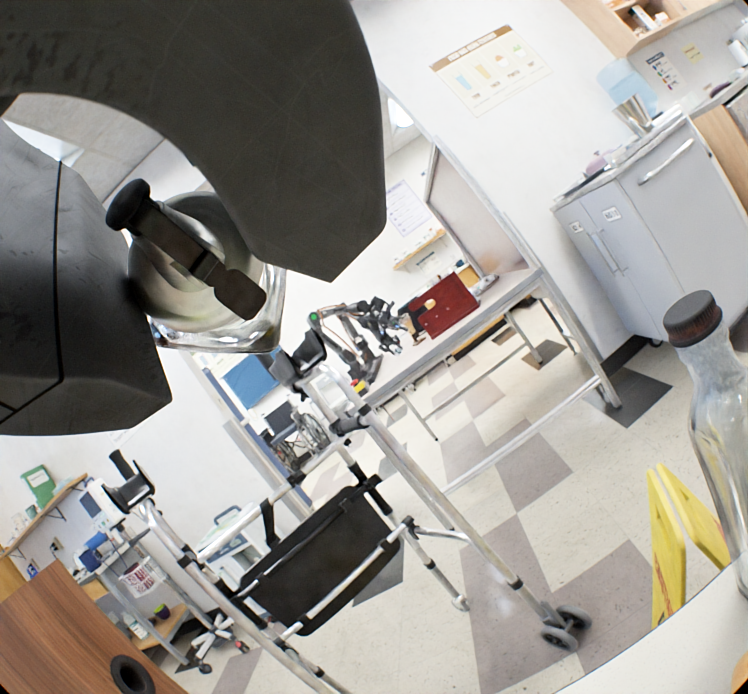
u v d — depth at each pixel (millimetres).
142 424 2555
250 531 2168
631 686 192
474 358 5109
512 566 1496
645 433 1600
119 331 80
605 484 1531
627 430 1727
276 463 3253
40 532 2793
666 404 1640
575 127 2164
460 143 2235
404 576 1938
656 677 183
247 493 2544
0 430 53
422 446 3587
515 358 3966
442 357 1964
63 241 75
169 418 2535
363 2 2168
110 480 2635
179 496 2592
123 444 2586
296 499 2586
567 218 2027
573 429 2113
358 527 1214
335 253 78
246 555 2258
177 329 102
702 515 503
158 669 643
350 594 1124
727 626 172
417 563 1980
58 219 78
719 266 1385
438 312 2144
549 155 2199
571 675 839
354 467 1276
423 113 2232
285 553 1118
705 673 154
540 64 2132
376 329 2648
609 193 1481
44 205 76
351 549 1181
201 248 77
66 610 542
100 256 88
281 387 6394
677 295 1449
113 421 77
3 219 61
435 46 2175
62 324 63
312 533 1149
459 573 1684
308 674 750
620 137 2142
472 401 3748
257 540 2165
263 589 1056
